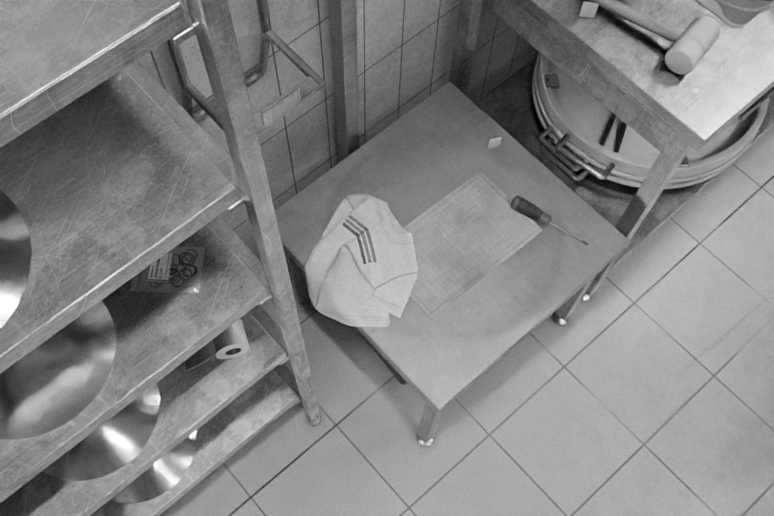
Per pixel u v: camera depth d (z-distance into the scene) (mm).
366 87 1945
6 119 715
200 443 1966
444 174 1938
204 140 1142
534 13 1652
